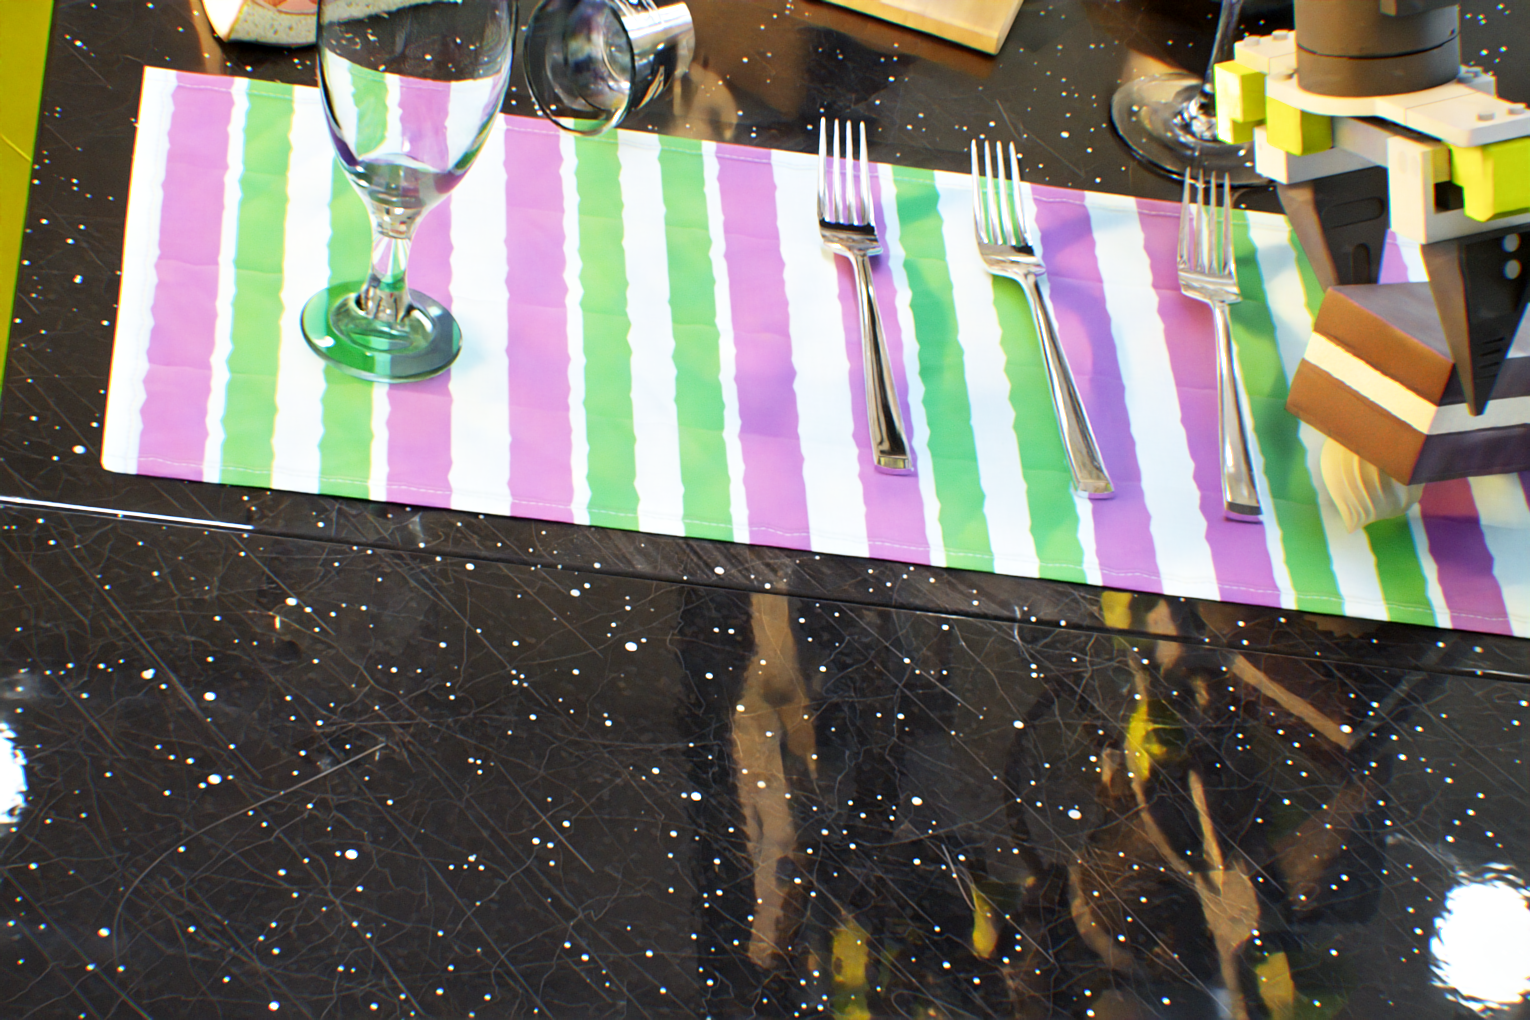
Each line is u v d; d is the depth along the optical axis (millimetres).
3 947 1314
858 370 1619
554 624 1476
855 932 1382
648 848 1397
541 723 1435
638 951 1359
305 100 1697
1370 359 1554
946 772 1451
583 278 1636
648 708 1450
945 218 1709
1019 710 1483
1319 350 1565
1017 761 1462
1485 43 1889
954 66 1802
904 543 1542
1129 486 1592
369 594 1472
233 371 1555
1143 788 1462
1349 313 1557
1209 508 1590
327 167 1664
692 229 1673
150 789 1379
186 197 1634
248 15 1708
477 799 1401
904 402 1609
